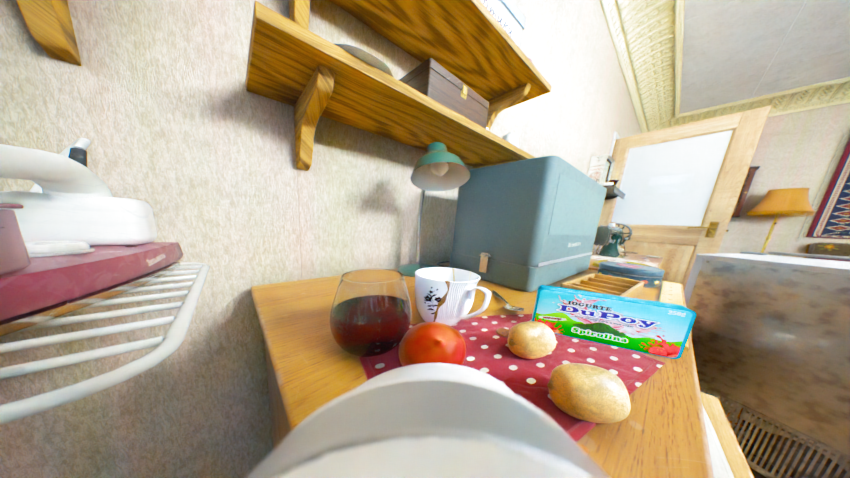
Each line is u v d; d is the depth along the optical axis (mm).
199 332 404
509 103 695
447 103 449
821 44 1538
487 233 517
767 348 641
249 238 423
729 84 1986
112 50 289
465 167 448
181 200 356
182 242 366
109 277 161
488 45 516
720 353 723
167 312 372
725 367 713
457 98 465
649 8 1323
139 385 368
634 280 505
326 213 505
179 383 400
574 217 539
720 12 1353
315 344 235
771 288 636
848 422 537
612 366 221
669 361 235
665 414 166
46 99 267
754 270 663
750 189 2382
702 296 760
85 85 282
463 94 472
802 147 2149
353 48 296
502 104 702
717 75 1882
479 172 520
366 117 455
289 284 435
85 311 317
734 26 1438
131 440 375
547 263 481
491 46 518
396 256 662
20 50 252
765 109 1387
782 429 625
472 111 504
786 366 613
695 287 776
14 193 181
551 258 494
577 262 648
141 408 375
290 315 300
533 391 182
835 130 2027
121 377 89
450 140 558
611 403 141
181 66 328
